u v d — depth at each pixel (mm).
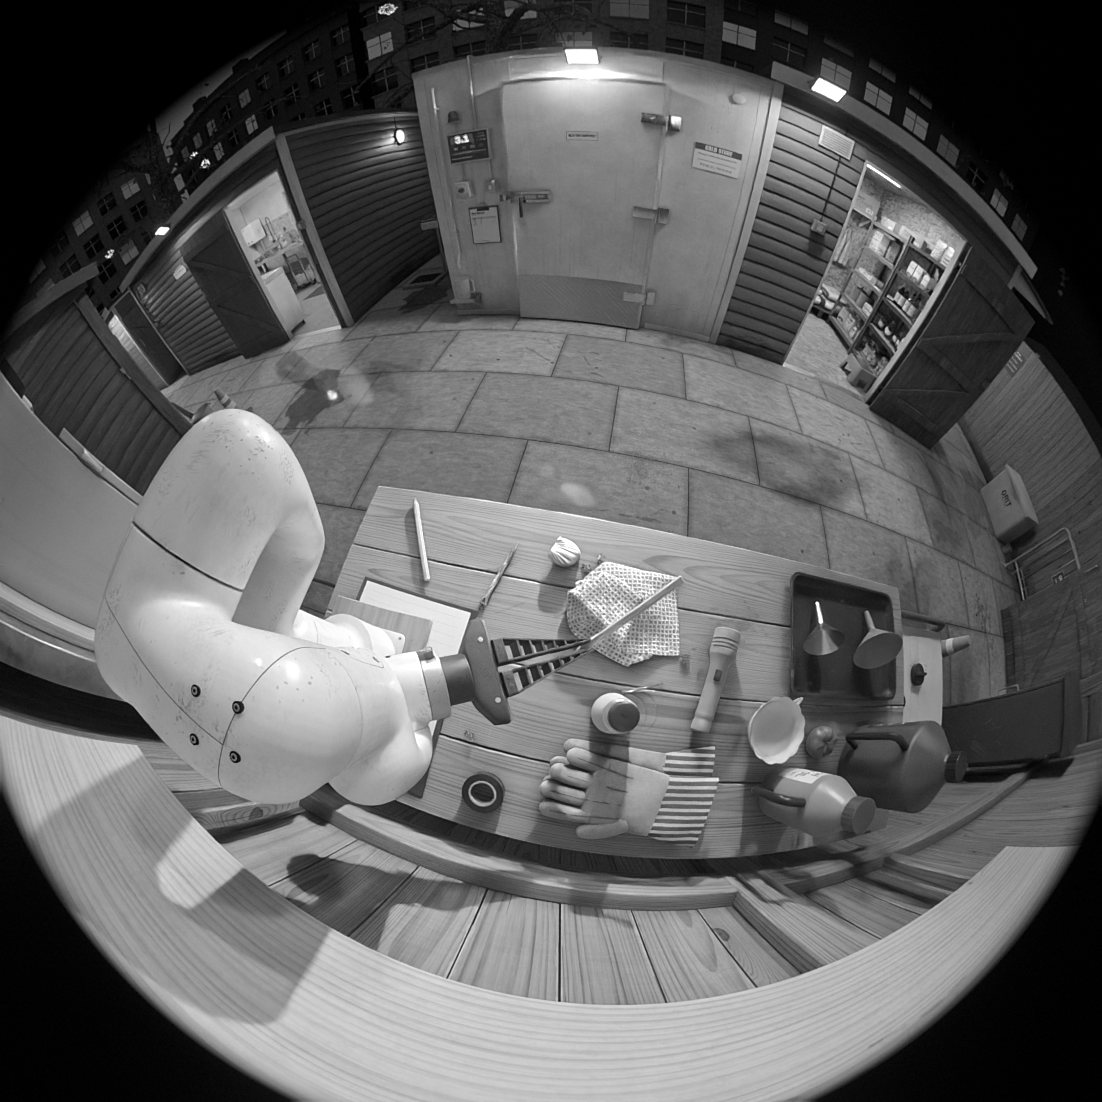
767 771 422
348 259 2099
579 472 1735
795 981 73
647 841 394
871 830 335
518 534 593
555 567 568
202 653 80
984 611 1293
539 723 473
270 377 2402
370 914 205
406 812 524
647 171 1087
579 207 1429
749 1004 67
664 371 2082
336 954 90
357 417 1989
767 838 374
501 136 974
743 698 474
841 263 2222
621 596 515
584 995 142
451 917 249
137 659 62
